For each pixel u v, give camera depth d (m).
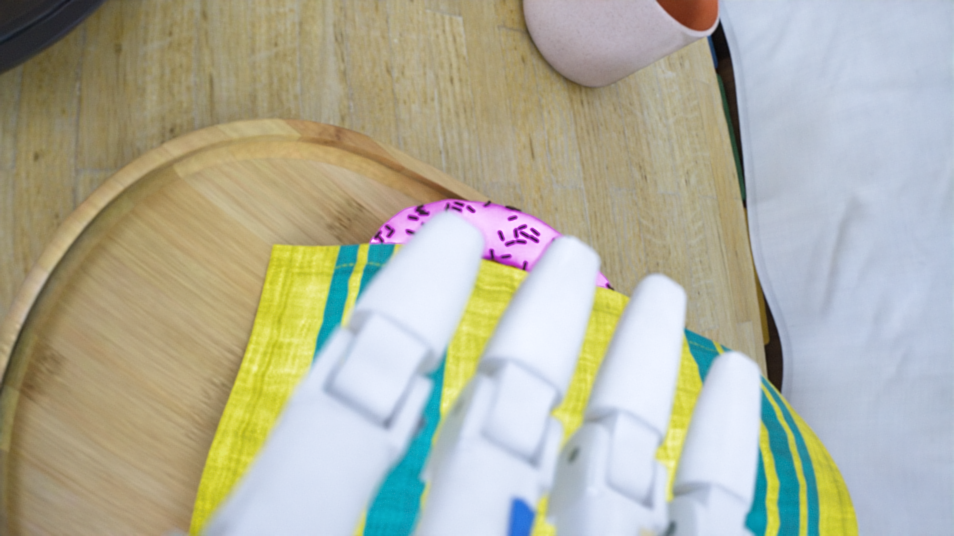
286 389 0.191
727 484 0.090
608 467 0.085
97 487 0.170
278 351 0.199
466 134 0.285
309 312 0.203
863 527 0.349
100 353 0.179
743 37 0.437
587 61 0.303
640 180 0.352
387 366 0.075
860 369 0.365
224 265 0.207
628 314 0.106
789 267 0.392
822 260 0.370
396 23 0.273
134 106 0.202
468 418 0.076
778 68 0.410
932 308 0.320
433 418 0.179
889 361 0.348
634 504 0.079
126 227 0.190
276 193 0.222
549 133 0.316
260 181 0.220
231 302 0.207
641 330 0.102
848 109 0.359
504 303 0.197
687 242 0.369
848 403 0.363
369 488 0.063
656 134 0.369
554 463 0.078
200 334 0.199
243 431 0.187
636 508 0.079
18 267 0.172
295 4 0.245
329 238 0.232
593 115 0.338
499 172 0.292
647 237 0.347
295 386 0.191
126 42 0.202
